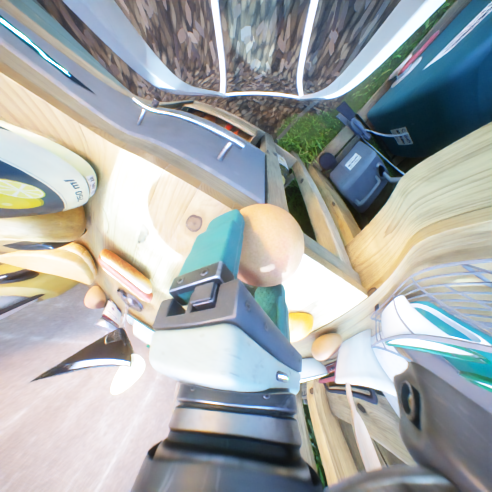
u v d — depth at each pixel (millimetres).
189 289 89
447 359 247
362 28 574
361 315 331
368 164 698
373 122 651
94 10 147
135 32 177
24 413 330
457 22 529
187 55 619
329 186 806
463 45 457
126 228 227
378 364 306
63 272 257
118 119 202
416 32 593
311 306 301
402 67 556
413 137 561
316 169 940
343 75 242
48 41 240
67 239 184
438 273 248
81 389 350
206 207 202
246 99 802
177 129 291
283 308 161
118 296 365
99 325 323
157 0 580
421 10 162
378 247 326
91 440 336
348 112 622
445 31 546
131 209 208
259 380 56
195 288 85
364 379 281
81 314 406
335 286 267
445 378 287
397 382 60
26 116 141
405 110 510
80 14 151
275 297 174
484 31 436
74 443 331
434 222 201
